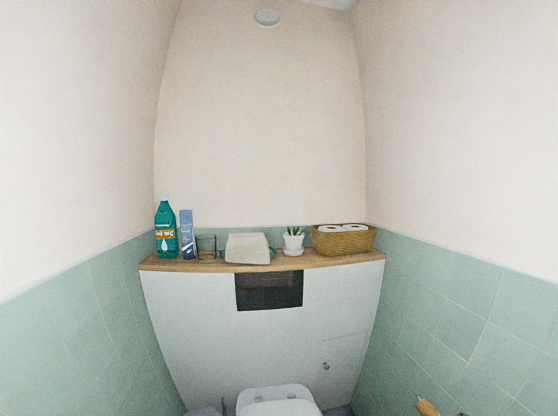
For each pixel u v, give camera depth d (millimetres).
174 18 670
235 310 667
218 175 812
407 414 420
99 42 290
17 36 100
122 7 314
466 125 371
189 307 638
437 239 498
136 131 591
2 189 135
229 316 666
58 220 265
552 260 164
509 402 151
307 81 836
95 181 395
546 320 148
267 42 787
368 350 785
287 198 867
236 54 770
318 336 736
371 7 630
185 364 652
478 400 218
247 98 801
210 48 746
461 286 385
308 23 806
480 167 347
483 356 258
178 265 623
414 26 445
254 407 564
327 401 805
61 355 189
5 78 107
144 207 686
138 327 518
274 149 840
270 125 828
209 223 822
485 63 263
